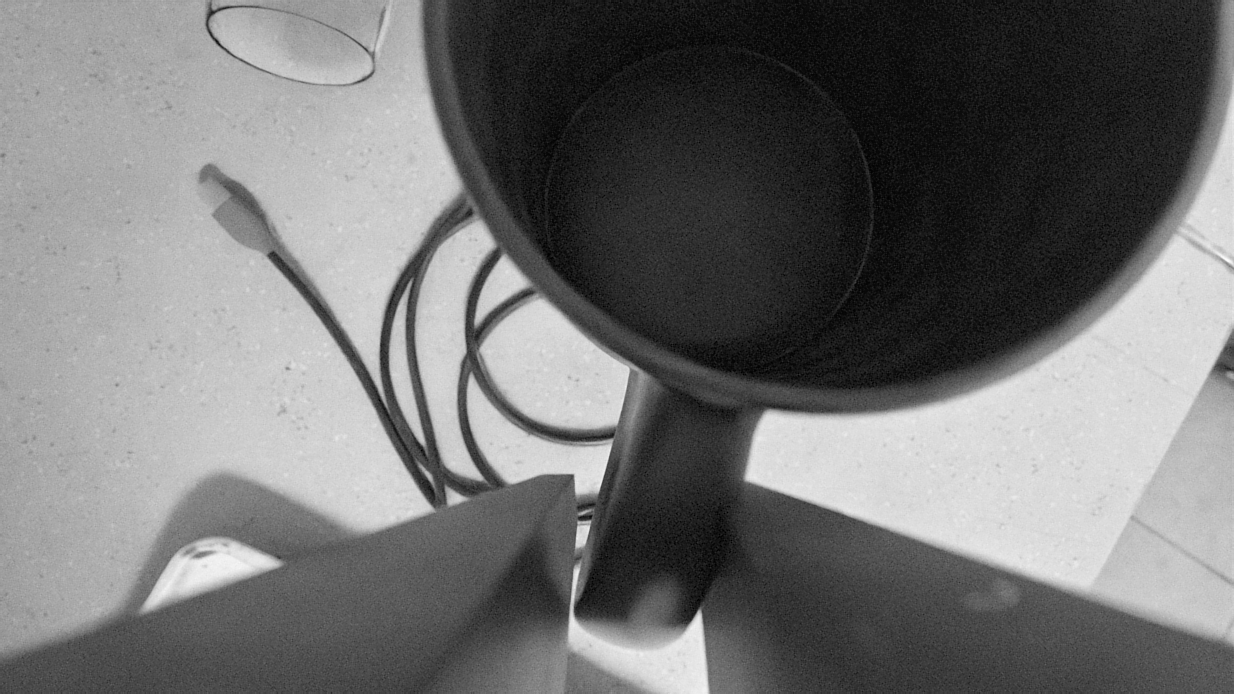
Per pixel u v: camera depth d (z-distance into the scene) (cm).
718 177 16.2
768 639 5.1
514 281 31.5
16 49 30.5
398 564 5.4
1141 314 33.4
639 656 31.3
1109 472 33.0
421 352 31.1
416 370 30.7
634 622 8.6
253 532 30.4
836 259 16.2
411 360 30.6
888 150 15.1
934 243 12.6
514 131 11.6
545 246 15.3
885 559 5.5
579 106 16.3
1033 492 32.7
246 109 31.0
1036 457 32.8
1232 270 33.8
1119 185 7.8
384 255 31.2
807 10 14.0
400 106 31.5
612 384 31.6
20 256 30.2
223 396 30.5
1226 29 6.9
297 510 30.5
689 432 8.1
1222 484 128.4
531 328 31.5
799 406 6.8
